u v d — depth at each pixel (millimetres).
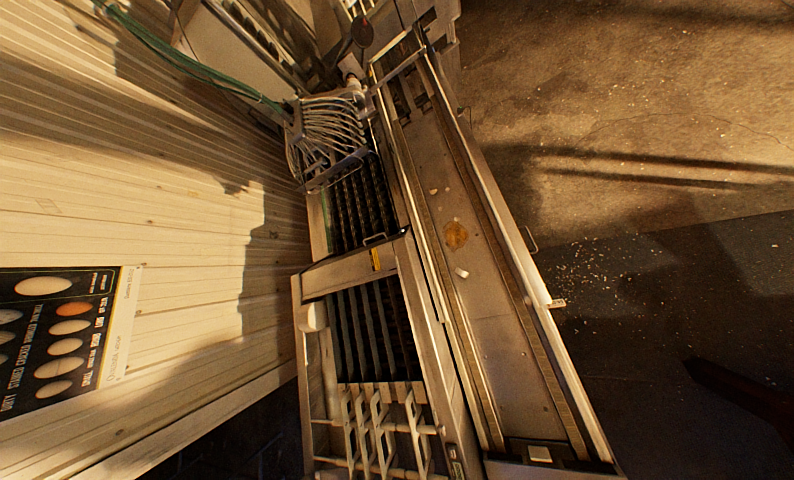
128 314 745
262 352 1115
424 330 592
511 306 653
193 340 885
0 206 612
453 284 754
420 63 1000
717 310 885
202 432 803
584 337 1073
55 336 610
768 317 821
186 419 778
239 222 1250
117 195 833
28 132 697
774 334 808
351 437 704
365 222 957
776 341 803
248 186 1374
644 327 978
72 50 861
